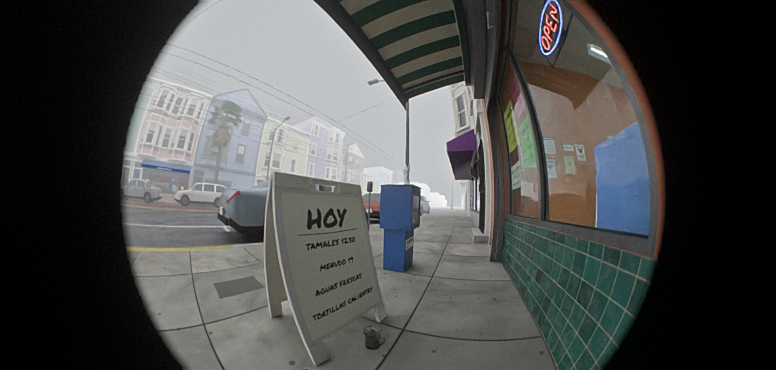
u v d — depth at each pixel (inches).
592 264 11.99
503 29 33.12
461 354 22.02
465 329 30.11
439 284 57.73
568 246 20.48
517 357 16.27
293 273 22.74
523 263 44.22
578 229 18.13
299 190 28.44
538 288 29.45
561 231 24.42
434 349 24.78
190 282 22.05
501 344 21.74
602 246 10.50
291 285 21.64
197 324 11.25
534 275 33.89
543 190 36.32
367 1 33.72
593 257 12.21
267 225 26.21
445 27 48.48
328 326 23.82
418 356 23.07
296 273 23.20
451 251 105.07
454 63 71.87
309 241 27.43
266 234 26.24
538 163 37.34
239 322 20.82
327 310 25.21
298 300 21.55
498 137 80.91
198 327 10.75
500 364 16.27
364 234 40.59
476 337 26.36
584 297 11.36
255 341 17.92
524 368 12.69
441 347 25.15
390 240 74.33
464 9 35.99
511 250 60.16
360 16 40.14
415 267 77.37
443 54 65.42
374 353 23.89
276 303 29.16
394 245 73.41
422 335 29.85
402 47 59.80
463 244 123.74
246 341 16.57
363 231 40.60
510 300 38.54
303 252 25.69
